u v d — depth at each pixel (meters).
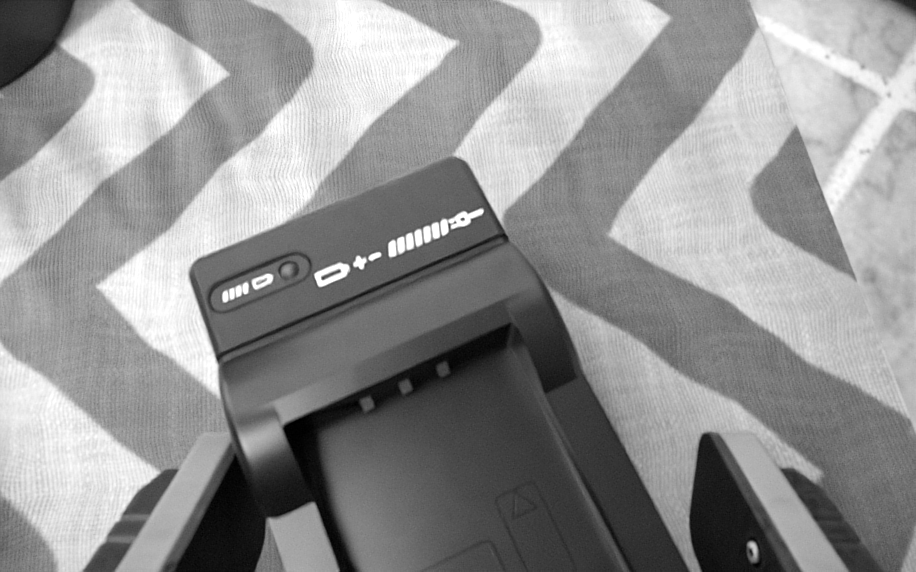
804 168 0.151
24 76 0.165
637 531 0.090
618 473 0.092
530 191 0.151
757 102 0.158
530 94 0.160
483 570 0.094
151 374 0.137
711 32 0.166
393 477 0.099
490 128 0.157
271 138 0.157
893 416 0.131
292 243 0.106
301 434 0.100
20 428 0.133
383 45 0.166
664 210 0.148
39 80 0.164
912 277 0.142
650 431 0.131
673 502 0.126
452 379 0.104
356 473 0.099
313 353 0.096
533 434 0.101
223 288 0.104
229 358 0.099
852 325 0.138
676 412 0.132
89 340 0.140
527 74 0.162
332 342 0.097
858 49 0.164
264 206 0.150
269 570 0.123
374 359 0.094
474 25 0.168
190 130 0.158
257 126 0.158
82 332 0.140
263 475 0.090
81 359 0.138
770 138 0.154
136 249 0.147
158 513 0.087
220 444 0.101
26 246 0.148
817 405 0.132
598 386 0.134
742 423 0.131
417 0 0.171
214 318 0.102
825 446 0.129
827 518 0.090
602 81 0.161
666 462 0.128
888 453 0.128
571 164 0.153
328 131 0.157
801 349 0.136
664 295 0.141
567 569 0.094
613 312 0.140
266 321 0.101
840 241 0.145
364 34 0.168
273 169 0.154
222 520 0.094
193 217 0.150
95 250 0.147
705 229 0.146
